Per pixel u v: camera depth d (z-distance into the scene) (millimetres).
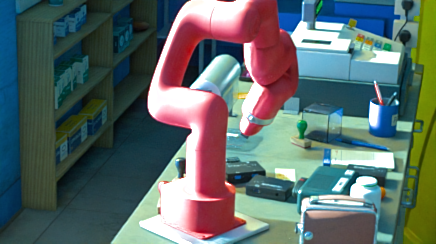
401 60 3243
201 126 2289
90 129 5242
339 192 2434
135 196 4950
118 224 4667
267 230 2399
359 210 2212
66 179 5113
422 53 4165
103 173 5194
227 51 6827
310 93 3132
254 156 2815
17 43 4572
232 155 2817
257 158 2802
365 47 3221
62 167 4864
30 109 4651
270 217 2464
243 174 2637
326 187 2458
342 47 3101
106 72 5301
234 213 2378
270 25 2425
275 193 2544
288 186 2561
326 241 2235
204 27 2369
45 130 4666
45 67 4579
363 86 3095
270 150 2858
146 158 5390
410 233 4388
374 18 4591
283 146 2889
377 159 2789
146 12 6095
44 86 4606
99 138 5505
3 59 4460
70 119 5147
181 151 2834
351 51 3139
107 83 5407
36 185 4754
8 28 4480
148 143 5586
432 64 4117
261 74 2483
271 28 2430
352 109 3121
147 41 6145
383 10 4574
